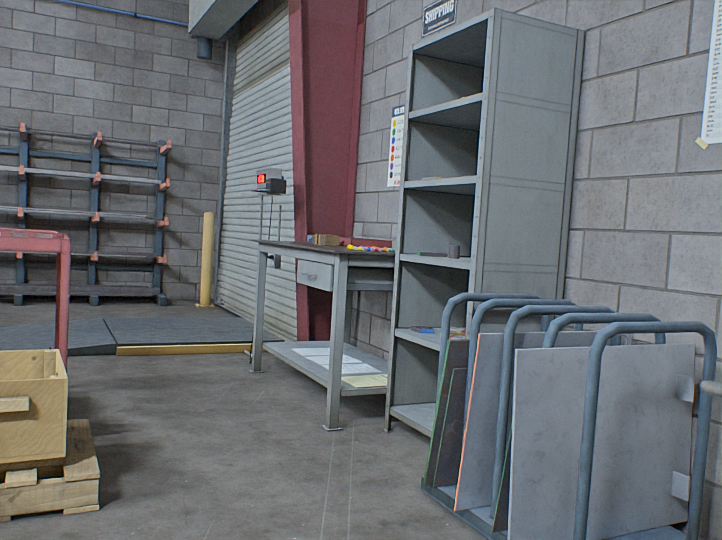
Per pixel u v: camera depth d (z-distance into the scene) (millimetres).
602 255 2543
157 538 1934
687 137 2219
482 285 2528
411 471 2608
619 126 2488
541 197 2621
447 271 3206
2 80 6770
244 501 2229
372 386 3192
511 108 2516
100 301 7166
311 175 4514
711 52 2145
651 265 2338
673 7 2282
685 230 2217
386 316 4115
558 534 1912
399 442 2960
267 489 2342
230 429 2998
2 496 1968
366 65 4462
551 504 1897
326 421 3105
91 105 7167
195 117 7676
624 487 2031
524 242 2602
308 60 4431
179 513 2108
